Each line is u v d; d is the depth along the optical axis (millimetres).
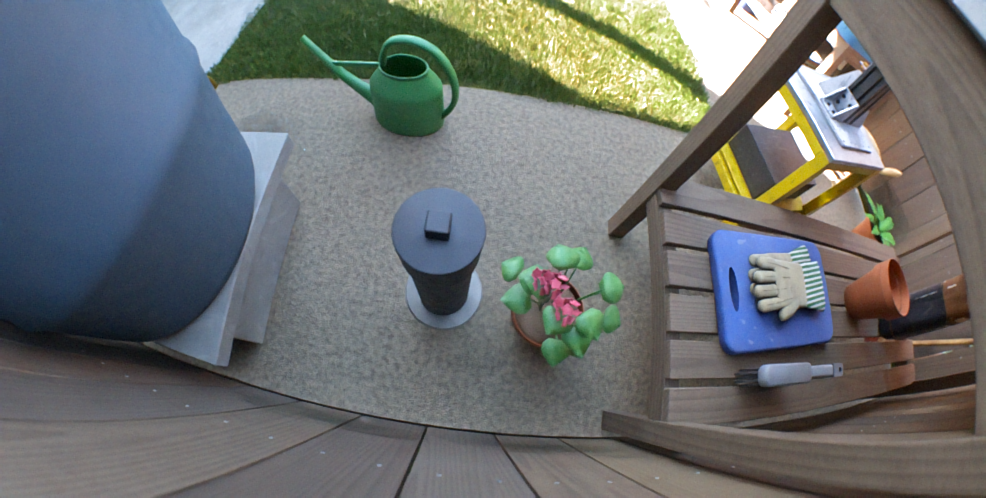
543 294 541
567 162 967
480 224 470
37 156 152
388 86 812
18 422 92
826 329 524
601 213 916
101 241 260
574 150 984
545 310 516
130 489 121
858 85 440
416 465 385
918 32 99
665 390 518
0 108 98
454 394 740
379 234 860
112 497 103
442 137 972
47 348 261
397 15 1181
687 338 806
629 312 824
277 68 1061
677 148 575
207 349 510
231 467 228
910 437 109
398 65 879
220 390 527
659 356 562
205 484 178
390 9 1174
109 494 103
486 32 1159
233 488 192
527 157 964
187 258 417
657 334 584
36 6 94
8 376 128
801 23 247
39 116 141
